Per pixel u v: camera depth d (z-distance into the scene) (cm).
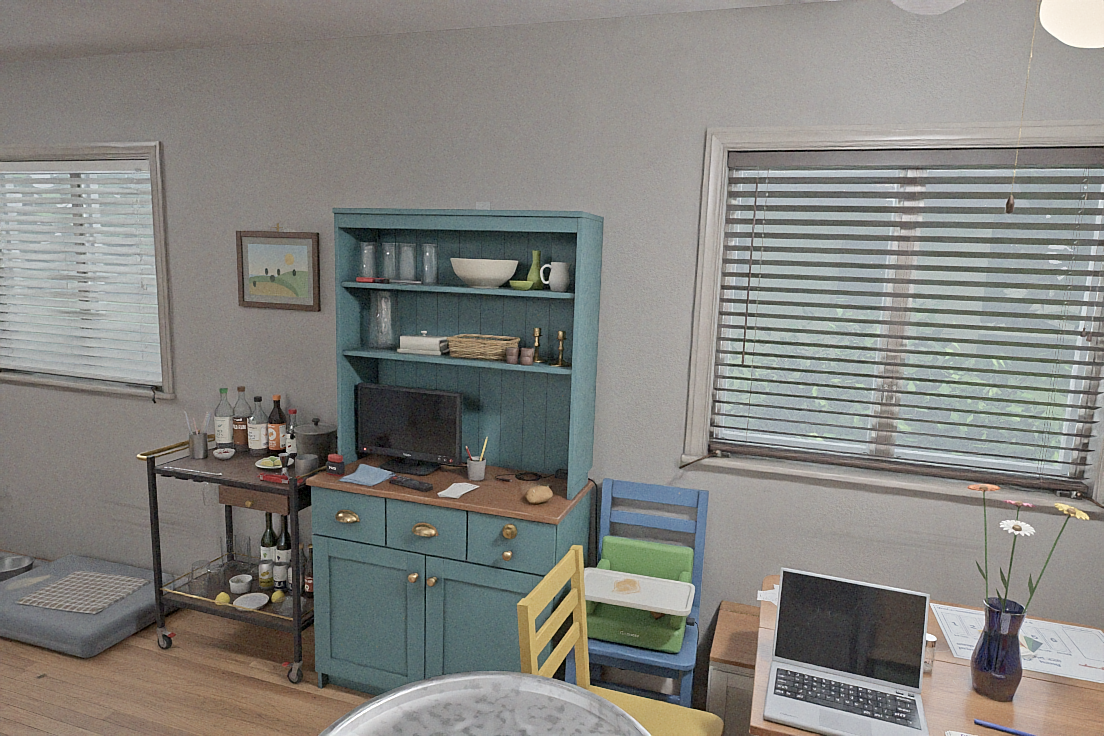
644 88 241.4
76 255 342.7
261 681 274.7
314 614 264.6
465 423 280.9
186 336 321.3
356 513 251.7
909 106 217.1
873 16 216.6
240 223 302.8
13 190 347.6
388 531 248.4
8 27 277.7
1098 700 156.5
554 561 230.9
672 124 240.2
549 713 130.9
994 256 219.6
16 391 362.3
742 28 228.9
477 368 275.6
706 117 236.3
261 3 240.4
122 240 330.2
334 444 288.8
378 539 250.3
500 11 239.7
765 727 143.2
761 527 250.5
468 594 242.6
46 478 364.7
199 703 260.1
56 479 362.4
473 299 271.9
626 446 262.1
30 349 357.6
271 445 299.5
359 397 272.9
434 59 264.0
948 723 146.6
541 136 255.3
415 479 259.5
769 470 243.1
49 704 256.4
